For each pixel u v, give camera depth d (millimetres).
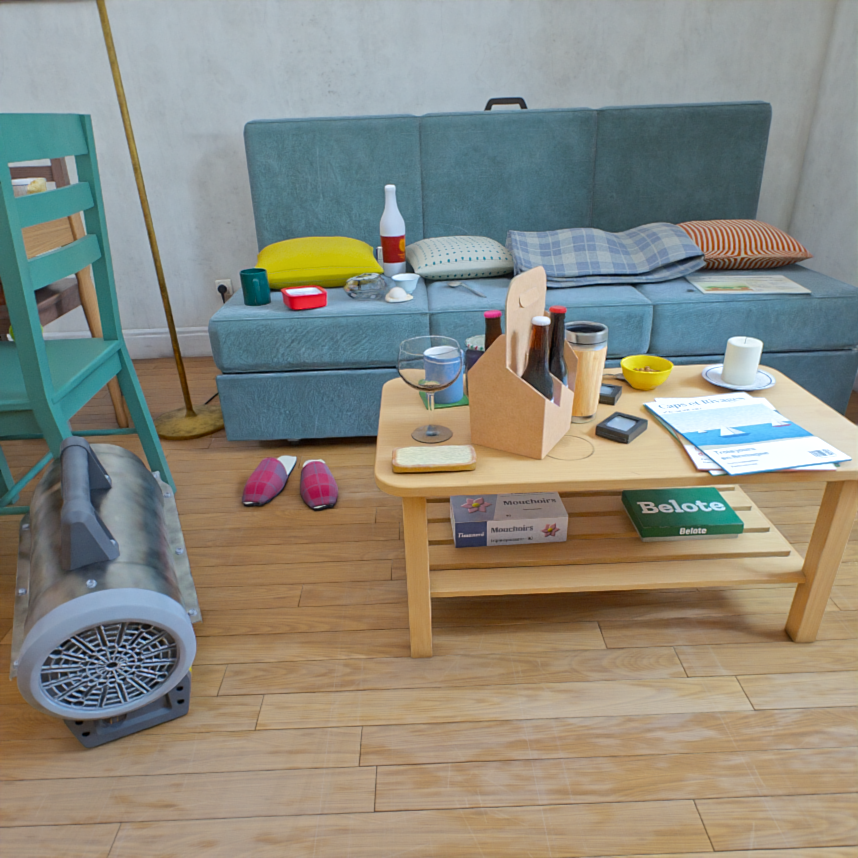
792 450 1046
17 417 1258
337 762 1027
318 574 1452
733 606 1314
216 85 2376
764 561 1215
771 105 2443
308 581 1431
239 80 2370
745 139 2293
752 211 2392
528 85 2396
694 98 2427
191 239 2622
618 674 1167
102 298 1519
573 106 2431
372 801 967
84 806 975
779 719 1071
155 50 2322
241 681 1182
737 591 1354
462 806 955
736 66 2382
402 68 2363
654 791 965
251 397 1888
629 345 1834
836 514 1086
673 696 1119
